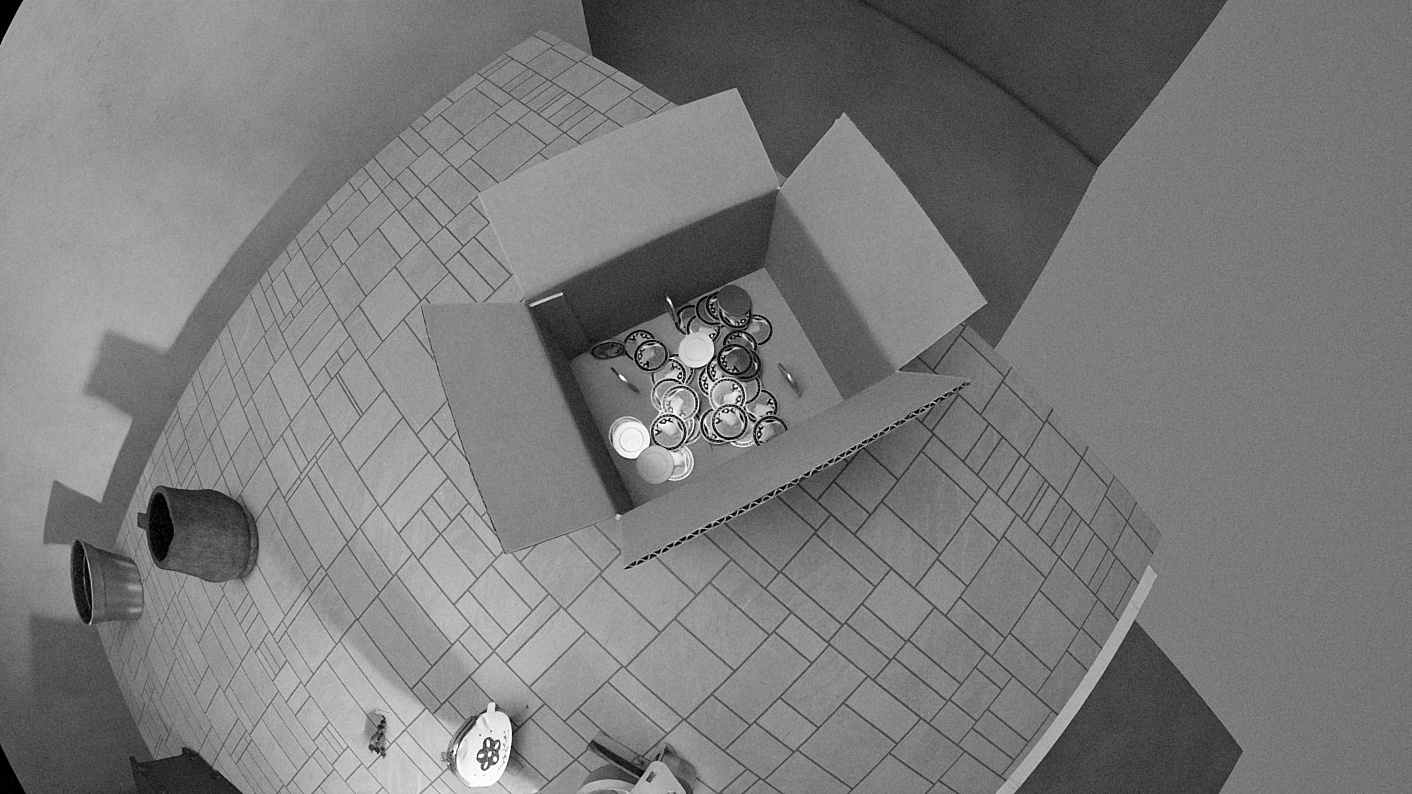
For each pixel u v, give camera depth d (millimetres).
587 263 465
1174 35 1022
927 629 539
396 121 867
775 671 527
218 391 590
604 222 458
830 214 461
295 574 526
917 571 558
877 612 545
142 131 353
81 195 282
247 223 692
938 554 563
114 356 496
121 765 552
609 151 441
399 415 591
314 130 706
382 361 610
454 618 529
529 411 403
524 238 441
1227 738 1077
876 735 505
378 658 507
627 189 455
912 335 430
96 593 336
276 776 428
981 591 551
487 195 420
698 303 619
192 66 376
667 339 621
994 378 621
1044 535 568
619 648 529
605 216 457
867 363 498
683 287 594
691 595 548
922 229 399
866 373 511
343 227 668
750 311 621
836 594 551
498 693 507
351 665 500
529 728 498
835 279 478
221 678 463
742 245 569
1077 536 568
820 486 582
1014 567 558
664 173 460
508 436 378
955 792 479
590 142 433
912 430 601
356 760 461
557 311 498
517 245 441
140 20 215
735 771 492
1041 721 502
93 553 365
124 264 446
